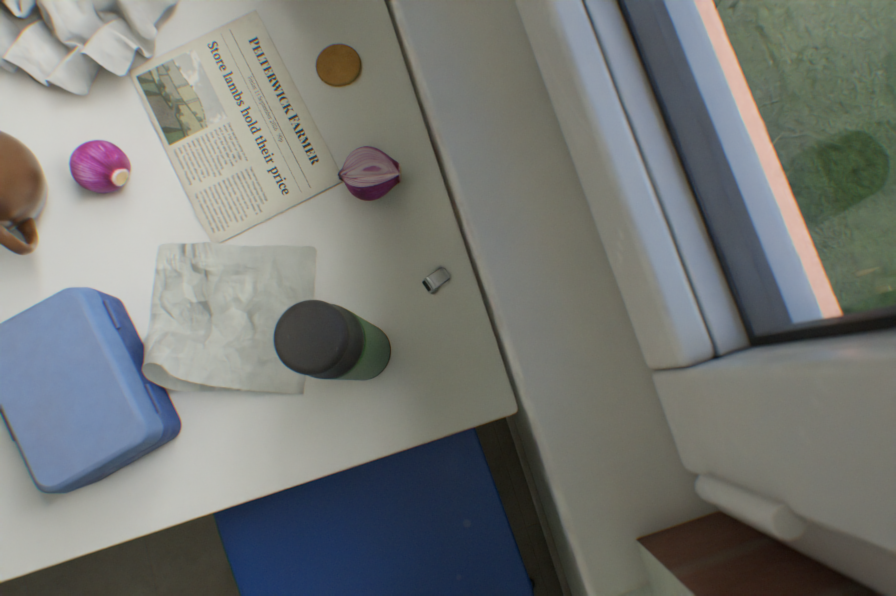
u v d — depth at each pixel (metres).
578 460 0.387
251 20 0.858
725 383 0.252
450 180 0.420
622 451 0.388
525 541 1.459
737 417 0.251
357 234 0.820
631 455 0.388
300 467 0.776
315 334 0.535
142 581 1.450
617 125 0.314
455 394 0.789
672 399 0.327
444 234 0.819
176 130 0.836
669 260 0.304
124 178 0.799
